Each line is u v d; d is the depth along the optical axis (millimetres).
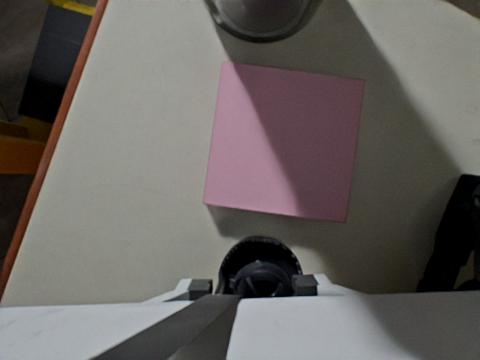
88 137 178
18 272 178
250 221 176
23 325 88
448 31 174
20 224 179
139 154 177
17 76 1093
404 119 174
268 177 165
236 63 166
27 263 178
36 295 178
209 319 69
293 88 165
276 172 165
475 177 168
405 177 174
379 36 175
